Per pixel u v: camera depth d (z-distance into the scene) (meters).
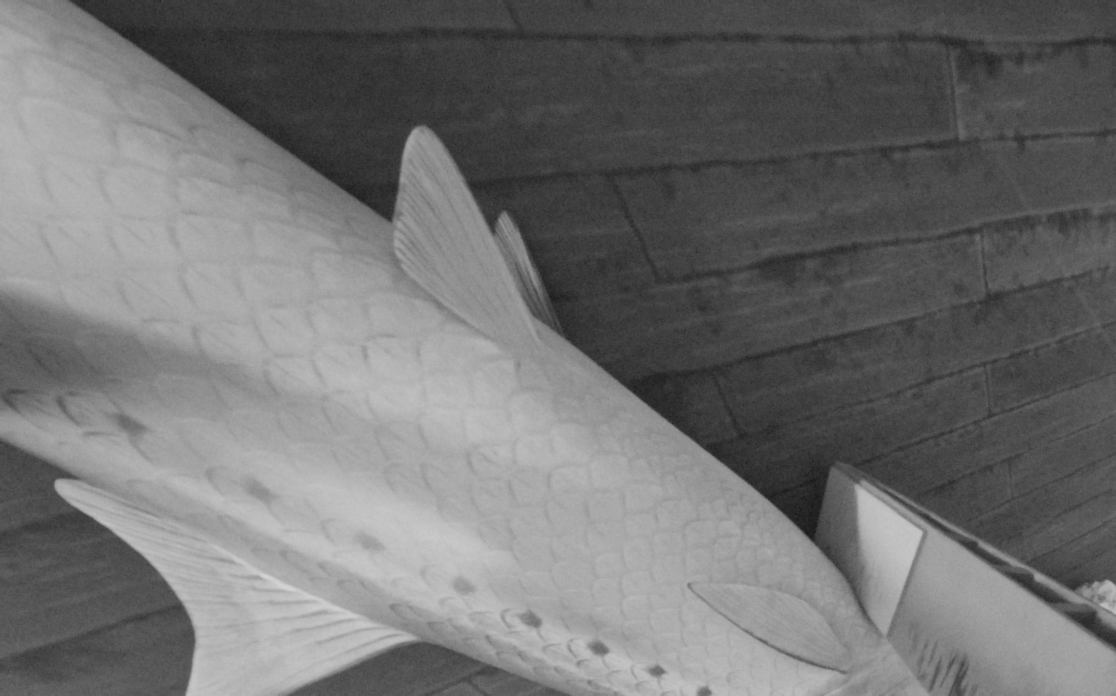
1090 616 0.070
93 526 0.057
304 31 0.050
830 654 0.085
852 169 0.082
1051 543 0.161
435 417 0.050
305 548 0.054
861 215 0.086
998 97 0.090
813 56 0.073
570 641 0.068
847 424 0.103
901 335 0.100
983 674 0.071
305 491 0.050
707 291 0.079
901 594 0.083
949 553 0.074
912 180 0.088
